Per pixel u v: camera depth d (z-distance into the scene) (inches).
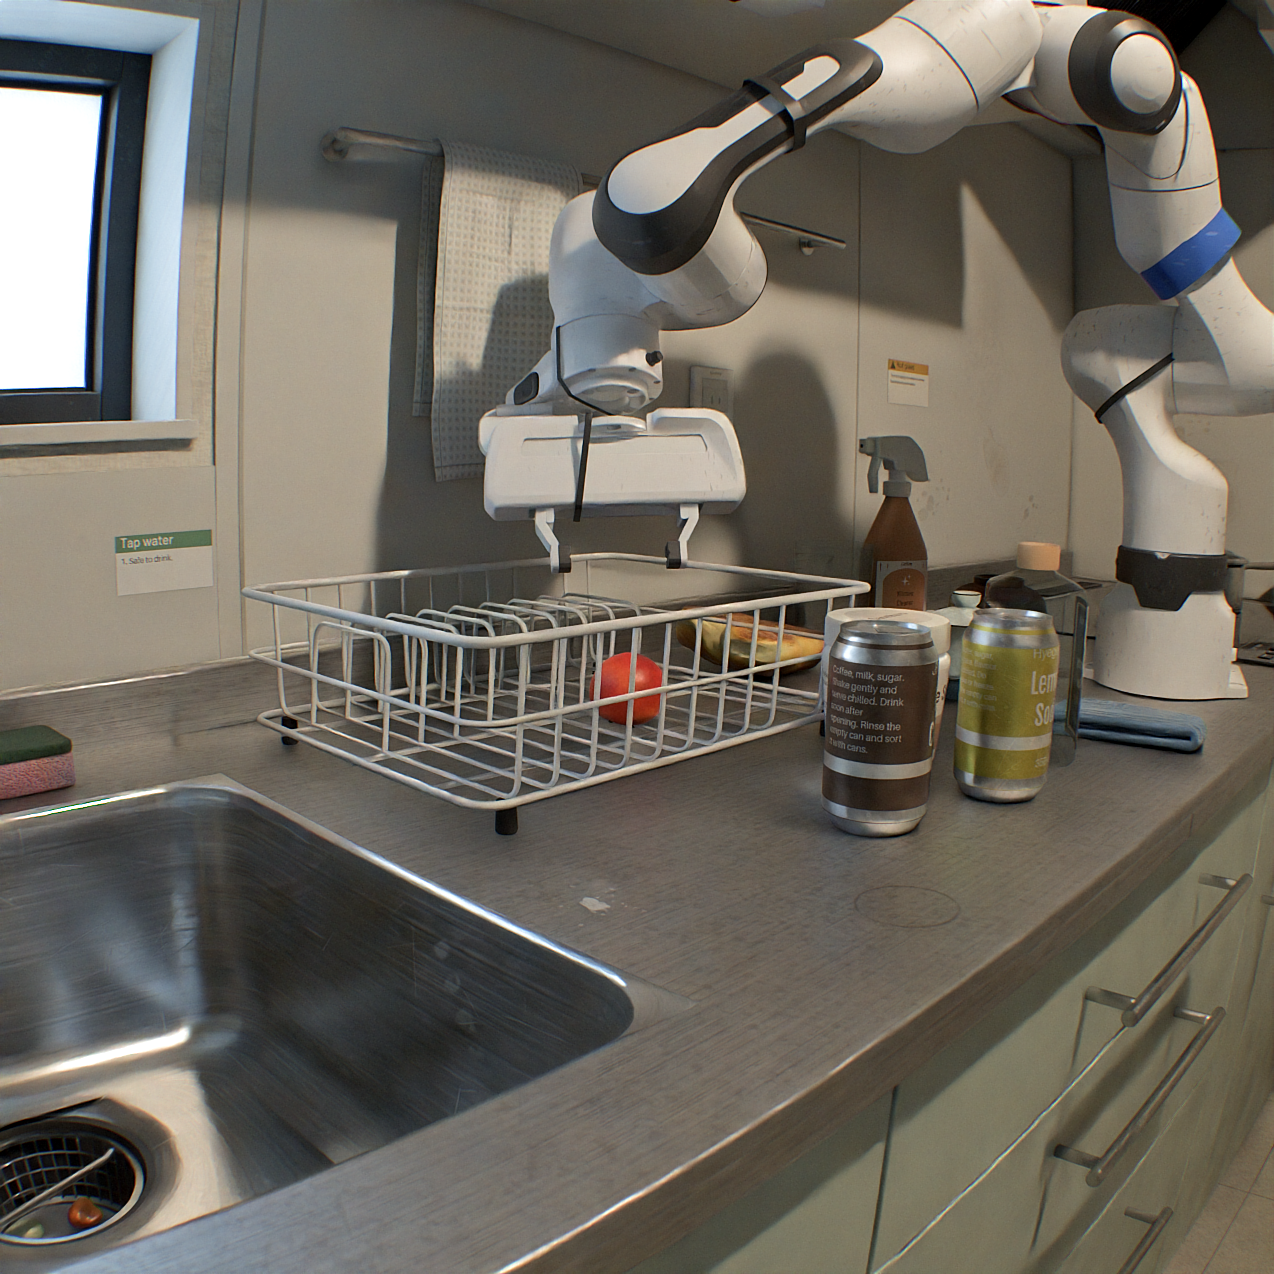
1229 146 67.92
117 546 31.79
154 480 32.43
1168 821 27.22
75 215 33.54
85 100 32.83
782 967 19.57
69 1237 20.57
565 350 34.55
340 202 35.64
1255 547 72.04
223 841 28.84
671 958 19.91
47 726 28.95
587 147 43.20
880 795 25.85
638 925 21.32
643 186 30.52
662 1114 14.89
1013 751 28.25
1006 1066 23.17
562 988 20.16
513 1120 14.61
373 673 38.85
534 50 40.44
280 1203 12.28
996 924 21.23
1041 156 73.37
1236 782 32.94
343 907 25.28
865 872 24.13
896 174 59.68
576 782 27.11
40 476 29.65
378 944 24.37
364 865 24.54
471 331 37.72
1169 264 37.27
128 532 32.03
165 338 32.78
